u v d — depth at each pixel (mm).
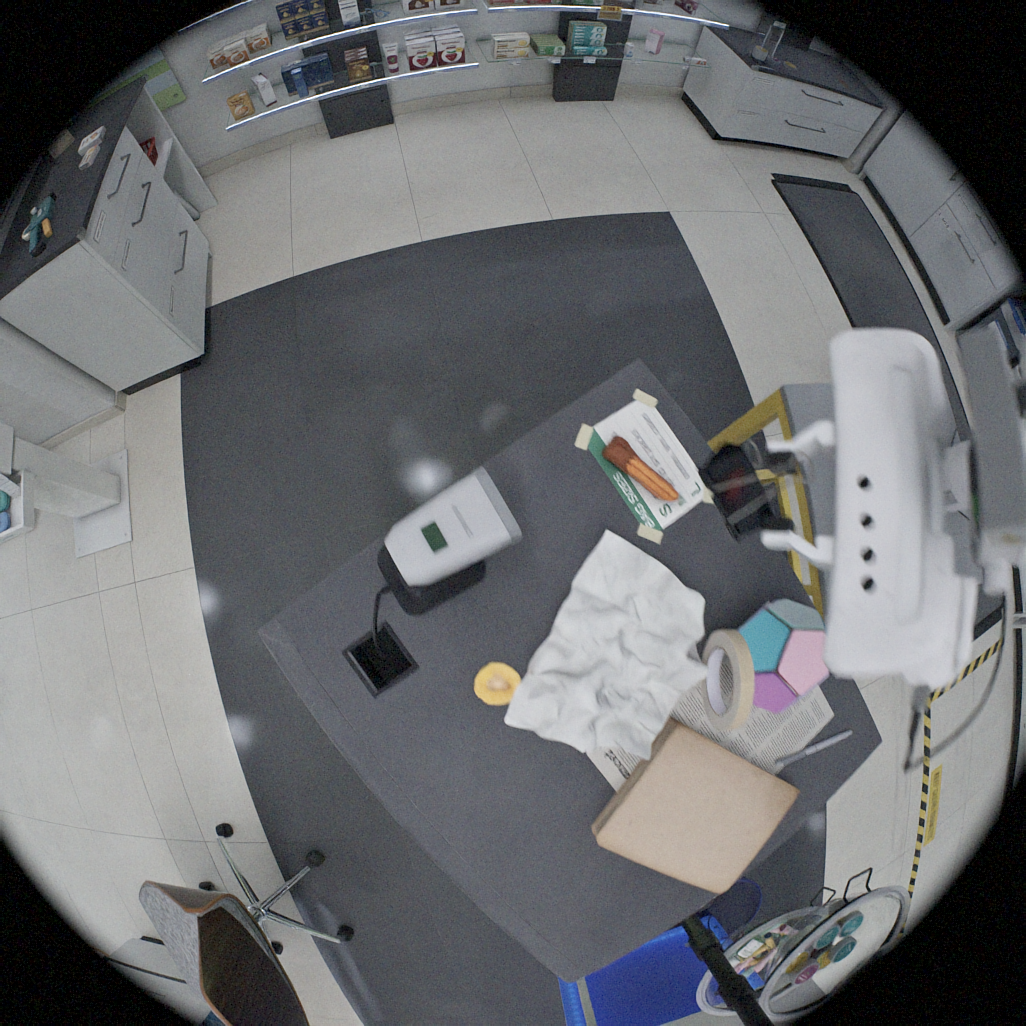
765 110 1577
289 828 1494
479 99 1897
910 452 216
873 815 1477
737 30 1352
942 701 1537
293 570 1616
